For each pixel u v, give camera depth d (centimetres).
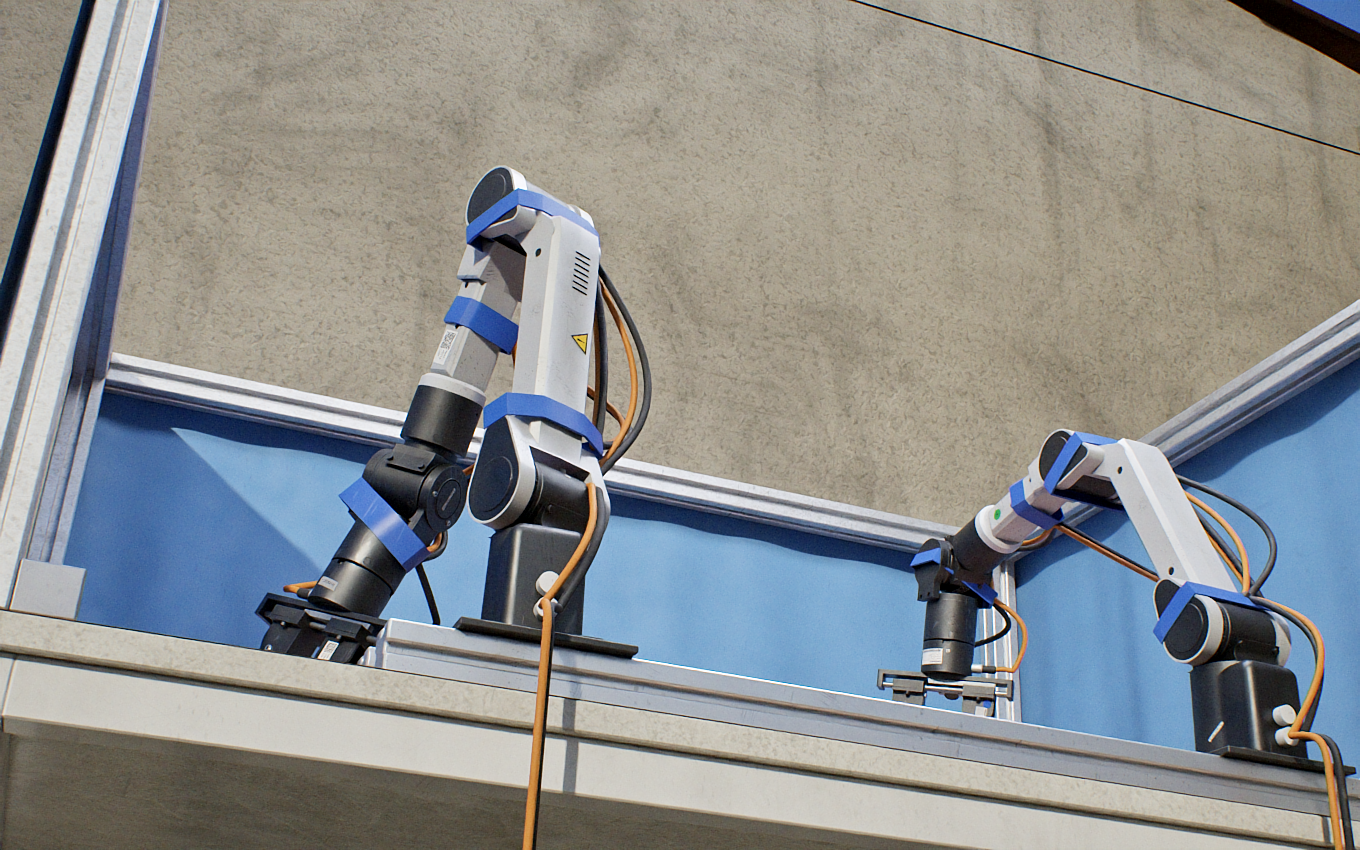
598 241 136.2
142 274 241.6
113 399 201.8
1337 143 355.2
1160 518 149.3
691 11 302.5
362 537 129.1
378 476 132.8
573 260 128.9
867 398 280.8
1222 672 136.8
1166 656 201.1
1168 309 315.9
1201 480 201.9
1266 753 129.7
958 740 121.4
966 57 324.1
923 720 120.2
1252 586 144.9
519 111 278.8
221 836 146.1
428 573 208.1
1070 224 315.6
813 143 300.1
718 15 304.5
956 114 316.6
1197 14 355.8
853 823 114.4
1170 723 197.6
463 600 208.2
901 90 313.8
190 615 194.8
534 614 112.2
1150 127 335.4
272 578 200.1
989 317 298.4
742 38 304.4
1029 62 330.1
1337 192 348.5
